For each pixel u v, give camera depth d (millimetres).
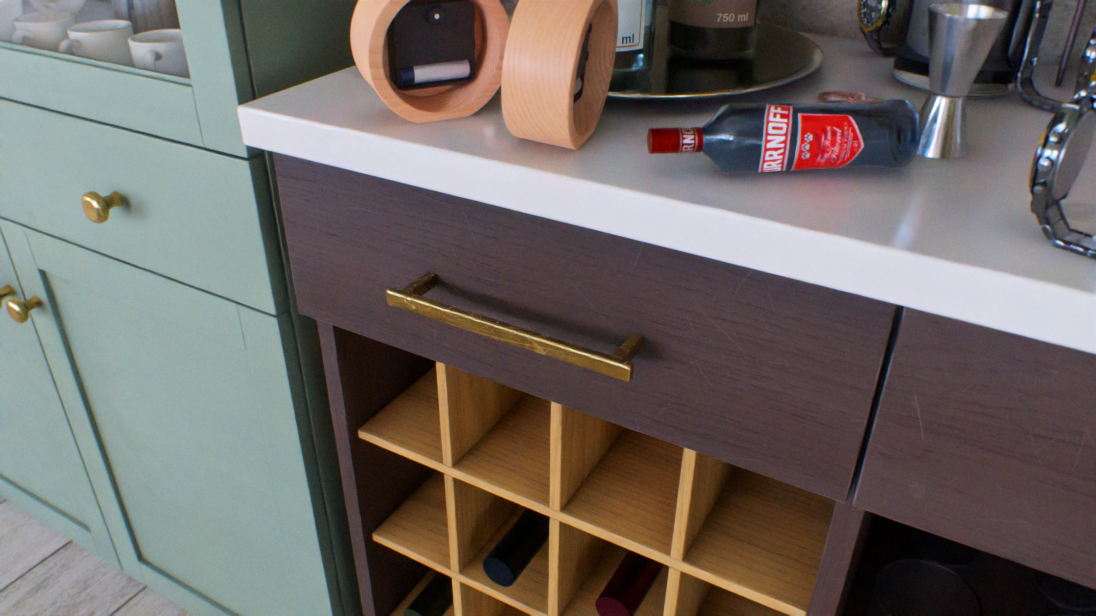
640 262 509
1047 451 435
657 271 506
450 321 558
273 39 719
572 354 517
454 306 606
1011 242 421
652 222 475
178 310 898
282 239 791
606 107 604
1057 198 411
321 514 961
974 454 456
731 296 488
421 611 872
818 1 803
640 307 524
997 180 492
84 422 1148
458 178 531
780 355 489
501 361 607
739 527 684
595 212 491
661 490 720
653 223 475
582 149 530
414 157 542
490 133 555
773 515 695
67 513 1362
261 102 611
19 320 1033
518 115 502
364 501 832
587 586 800
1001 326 403
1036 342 413
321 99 617
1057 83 660
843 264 430
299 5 734
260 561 1084
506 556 762
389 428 790
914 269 412
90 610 1376
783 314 477
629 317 532
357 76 670
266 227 772
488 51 583
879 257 418
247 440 962
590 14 478
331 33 776
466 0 554
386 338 659
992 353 426
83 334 1050
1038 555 463
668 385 541
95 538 1326
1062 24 712
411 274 613
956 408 449
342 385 753
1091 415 415
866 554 811
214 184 770
